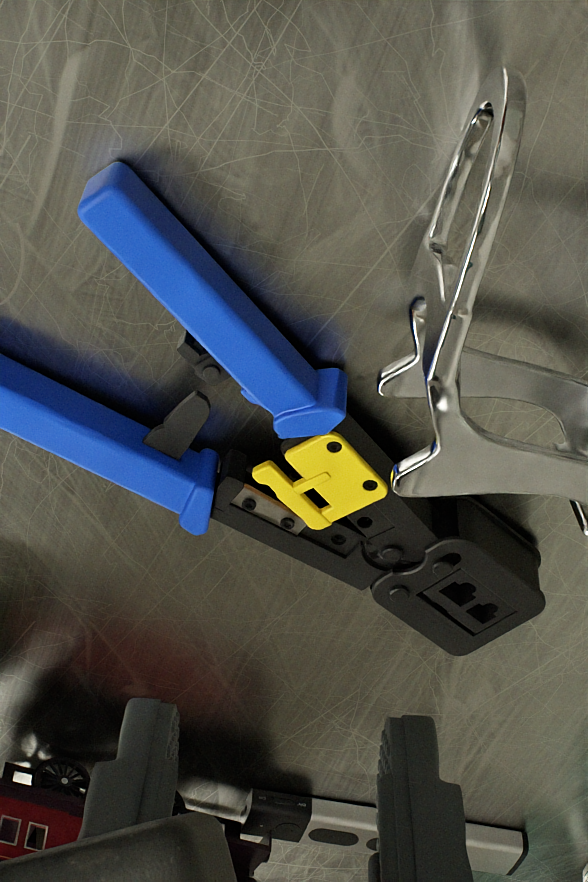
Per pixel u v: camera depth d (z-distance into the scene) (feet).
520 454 1.122
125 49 1.147
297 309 1.345
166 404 1.443
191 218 1.271
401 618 1.560
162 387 1.425
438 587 1.518
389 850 0.807
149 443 1.428
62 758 1.933
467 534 1.478
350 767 1.944
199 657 1.764
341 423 1.391
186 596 1.674
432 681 1.788
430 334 1.114
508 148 1.030
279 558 1.617
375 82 1.163
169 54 1.150
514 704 1.821
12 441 1.489
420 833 0.816
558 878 2.166
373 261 1.300
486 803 2.005
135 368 1.407
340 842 2.013
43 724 1.887
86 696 1.835
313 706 1.836
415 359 1.303
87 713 1.864
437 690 1.802
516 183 1.233
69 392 1.412
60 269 1.318
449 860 0.797
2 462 1.513
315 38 1.135
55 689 1.825
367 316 1.349
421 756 0.888
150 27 1.132
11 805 1.801
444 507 1.530
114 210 1.199
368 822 1.989
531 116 1.183
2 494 1.551
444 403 1.093
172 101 1.182
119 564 1.634
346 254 1.295
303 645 1.739
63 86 1.174
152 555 1.620
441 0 1.108
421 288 1.203
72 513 1.571
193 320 1.280
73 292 1.338
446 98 1.173
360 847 2.024
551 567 1.616
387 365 1.395
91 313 1.356
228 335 1.290
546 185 1.233
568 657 1.742
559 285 1.315
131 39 1.140
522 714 1.837
